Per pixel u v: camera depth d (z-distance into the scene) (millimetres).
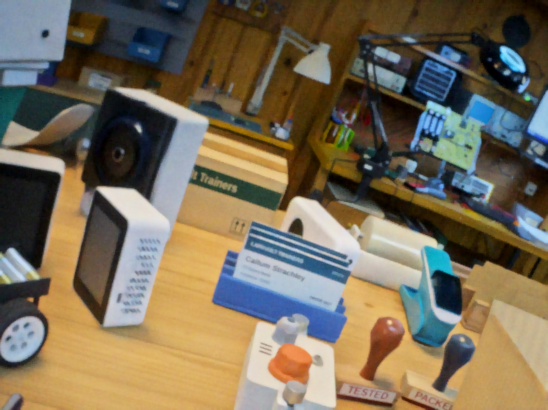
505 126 2680
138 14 2435
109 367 412
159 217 429
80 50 2478
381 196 2816
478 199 3062
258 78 2748
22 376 363
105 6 2374
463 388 324
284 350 421
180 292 549
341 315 575
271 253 549
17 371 365
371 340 499
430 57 2466
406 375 557
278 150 2396
